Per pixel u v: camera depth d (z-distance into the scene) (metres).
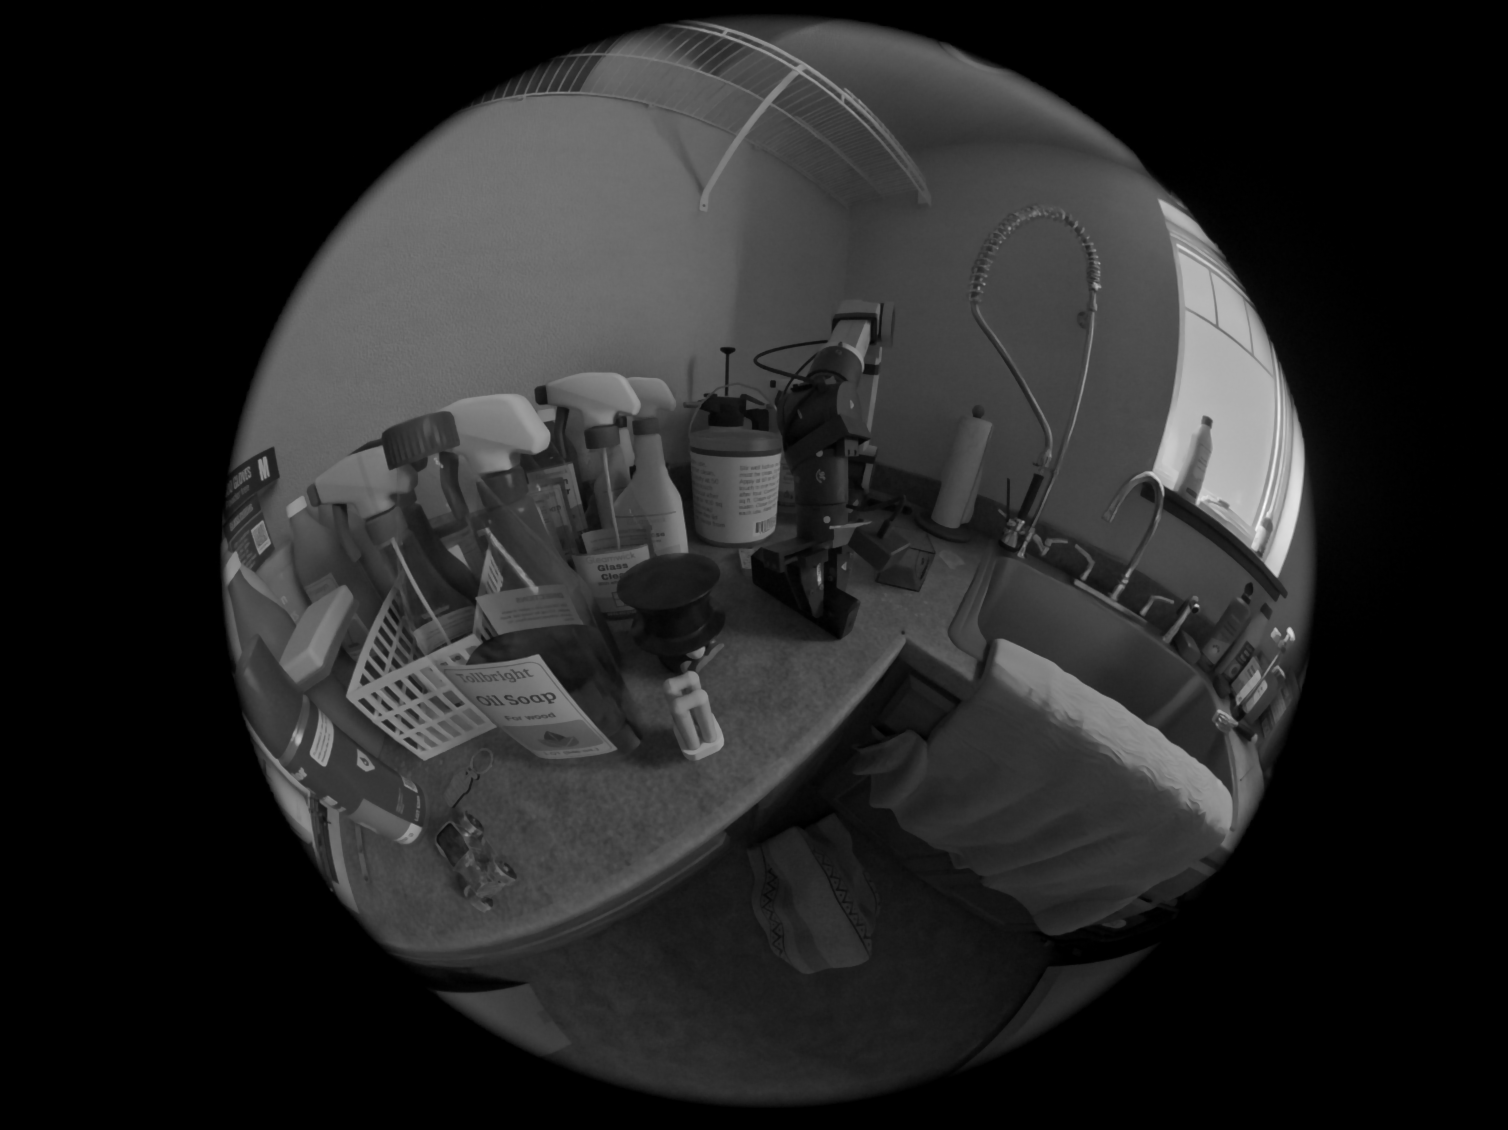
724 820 0.153
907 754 0.358
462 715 0.141
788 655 0.296
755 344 0.619
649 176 0.222
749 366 0.644
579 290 0.312
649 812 0.149
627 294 0.372
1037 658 0.251
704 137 0.190
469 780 0.116
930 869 0.406
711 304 0.490
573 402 0.190
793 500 0.634
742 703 0.242
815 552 0.272
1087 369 0.323
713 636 0.233
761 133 0.203
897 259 0.523
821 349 0.251
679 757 0.191
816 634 0.326
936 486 0.741
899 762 0.373
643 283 0.377
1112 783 0.114
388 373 0.143
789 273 0.552
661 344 0.476
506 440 0.116
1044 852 0.158
